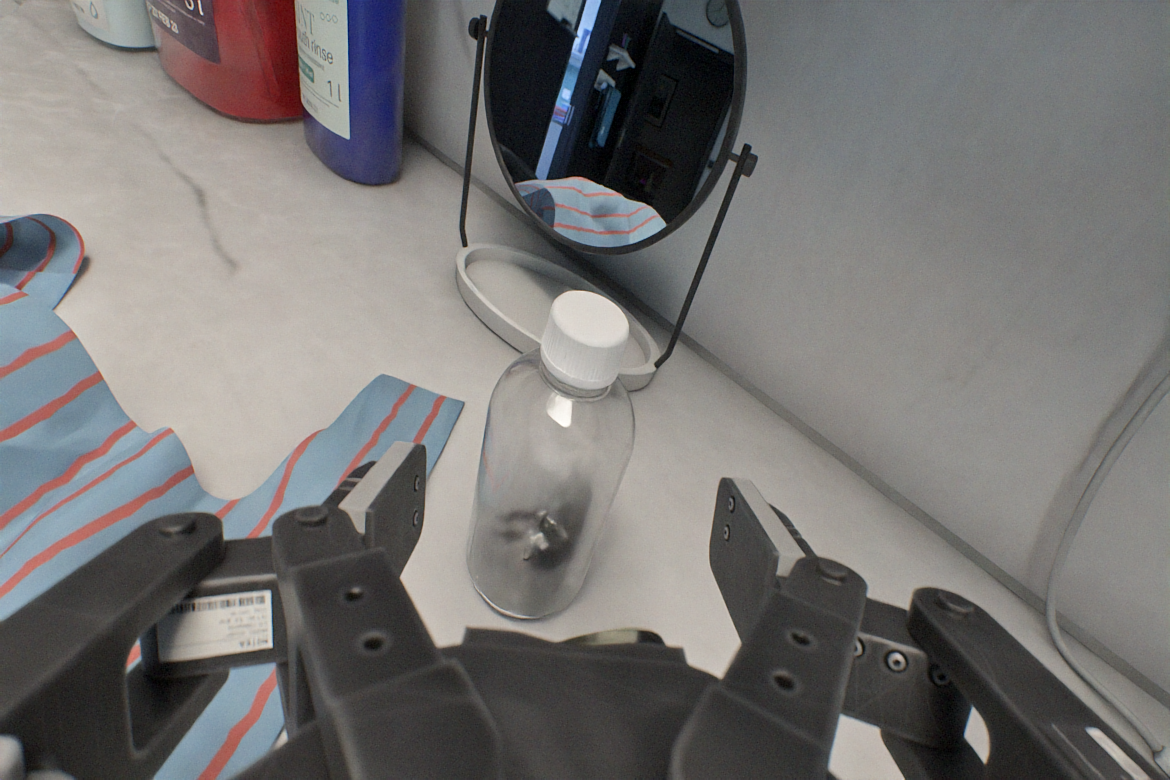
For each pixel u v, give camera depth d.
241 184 0.445
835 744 0.257
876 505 0.381
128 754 0.070
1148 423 0.292
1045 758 0.065
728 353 0.438
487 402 0.350
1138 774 0.062
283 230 0.418
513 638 0.075
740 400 0.423
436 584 0.259
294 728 0.074
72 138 0.427
